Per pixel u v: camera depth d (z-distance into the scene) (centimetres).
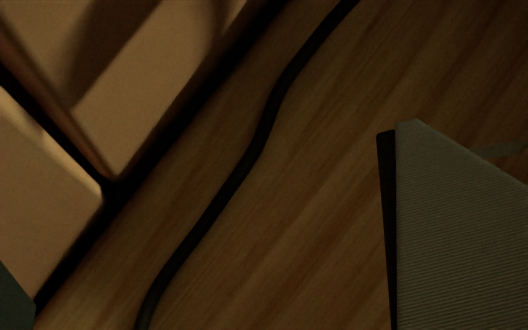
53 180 24.3
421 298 8.3
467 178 9.3
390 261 9.4
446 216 9.0
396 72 38.6
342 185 38.2
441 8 38.9
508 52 38.9
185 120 43.2
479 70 38.8
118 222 37.8
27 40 14.9
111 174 35.4
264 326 37.6
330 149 38.3
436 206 9.2
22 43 15.0
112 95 24.1
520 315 7.7
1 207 21.0
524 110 38.7
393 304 9.1
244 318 37.6
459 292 8.2
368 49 38.6
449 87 38.7
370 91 38.5
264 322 37.7
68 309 37.3
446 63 38.7
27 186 22.0
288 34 38.5
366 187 38.2
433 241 8.8
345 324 37.8
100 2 17.1
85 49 18.5
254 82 38.3
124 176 37.7
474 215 8.9
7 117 16.8
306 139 38.2
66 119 22.5
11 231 24.0
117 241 37.6
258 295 37.7
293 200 38.0
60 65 17.7
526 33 39.0
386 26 38.7
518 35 39.0
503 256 8.3
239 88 38.3
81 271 37.5
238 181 37.6
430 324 8.0
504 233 8.5
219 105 38.2
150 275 37.6
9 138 17.6
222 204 37.5
